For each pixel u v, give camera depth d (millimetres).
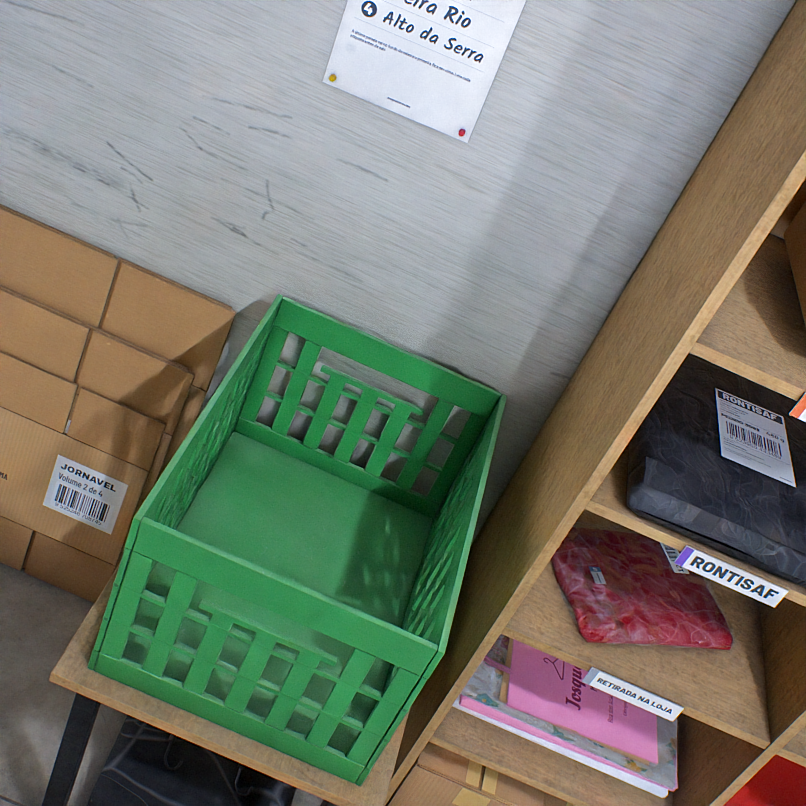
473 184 1488
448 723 1570
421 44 1397
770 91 1195
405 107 1448
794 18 1234
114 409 1757
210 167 1562
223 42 1455
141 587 1239
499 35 1369
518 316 1586
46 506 1858
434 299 1601
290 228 1588
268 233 1601
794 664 1435
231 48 1457
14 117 1587
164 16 1453
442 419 1651
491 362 1639
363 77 1438
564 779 1568
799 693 1390
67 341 1726
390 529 1707
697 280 1147
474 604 1574
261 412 1789
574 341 1588
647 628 1455
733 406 1422
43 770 1669
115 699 1325
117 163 1591
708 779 1530
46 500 1853
